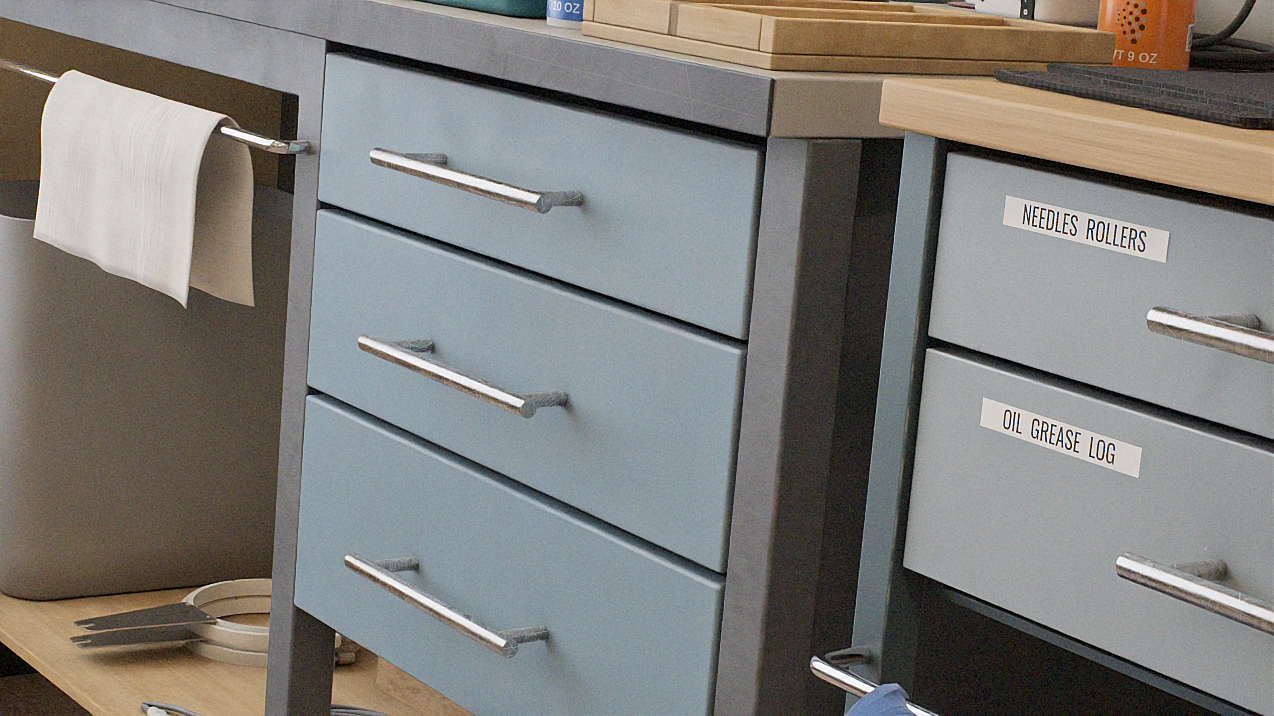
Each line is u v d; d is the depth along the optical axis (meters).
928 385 1.250
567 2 1.538
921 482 1.257
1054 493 1.181
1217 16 1.718
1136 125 1.102
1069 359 1.169
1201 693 1.140
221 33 1.904
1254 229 1.075
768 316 1.368
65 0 2.144
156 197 1.902
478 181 1.521
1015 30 1.445
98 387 2.414
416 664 1.695
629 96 1.413
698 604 1.429
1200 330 1.045
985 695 1.554
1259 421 1.078
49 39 2.693
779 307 1.360
